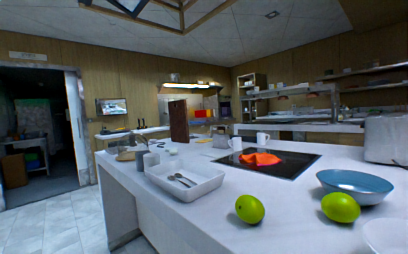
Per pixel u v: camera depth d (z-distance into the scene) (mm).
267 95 2549
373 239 279
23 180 3226
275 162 810
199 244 413
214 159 951
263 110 4577
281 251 321
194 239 428
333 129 1876
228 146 1214
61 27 2376
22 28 2308
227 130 1600
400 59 2842
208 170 682
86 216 2058
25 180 3245
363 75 3214
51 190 2931
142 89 3625
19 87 5421
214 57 4358
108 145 2729
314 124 2056
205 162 919
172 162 809
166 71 4008
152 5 2071
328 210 380
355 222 378
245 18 2552
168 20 2439
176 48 3537
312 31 3206
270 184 600
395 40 2859
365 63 3174
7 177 3085
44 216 2122
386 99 3020
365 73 3145
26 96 6354
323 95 3733
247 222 391
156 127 3647
